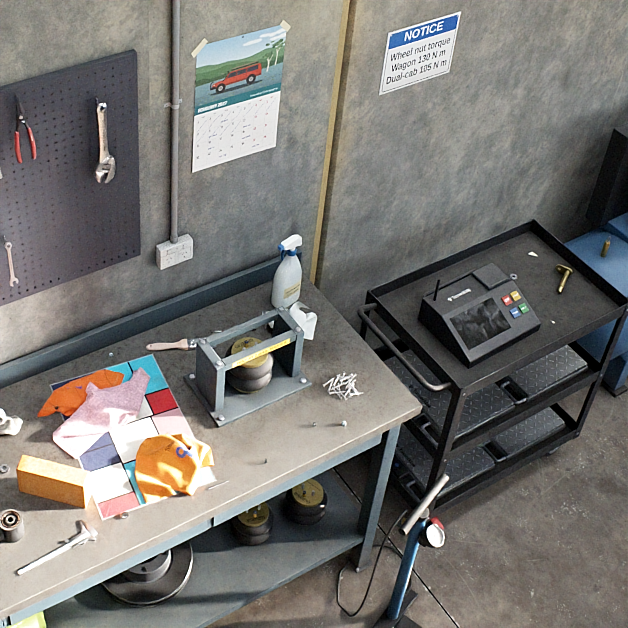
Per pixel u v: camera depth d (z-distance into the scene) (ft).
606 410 13.921
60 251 9.617
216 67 9.402
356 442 9.879
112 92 8.951
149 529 9.020
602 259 13.110
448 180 12.366
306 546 11.507
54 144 8.860
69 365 10.472
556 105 12.670
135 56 8.772
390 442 10.554
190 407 10.087
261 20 9.366
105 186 9.446
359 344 10.776
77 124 8.866
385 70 10.620
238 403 10.088
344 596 11.746
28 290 9.689
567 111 12.878
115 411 9.829
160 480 9.402
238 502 9.360
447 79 11.254
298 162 10.752
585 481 13.016
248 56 9.529
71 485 9.003
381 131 11.171
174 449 9.496
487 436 11.532
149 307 10.764
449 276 12.049
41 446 9.685
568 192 14.047
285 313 10.184
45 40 8.290
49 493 9.179
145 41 8.820
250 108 9.923
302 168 10.839
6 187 8.854
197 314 11.068
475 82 11.546
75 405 9.966
